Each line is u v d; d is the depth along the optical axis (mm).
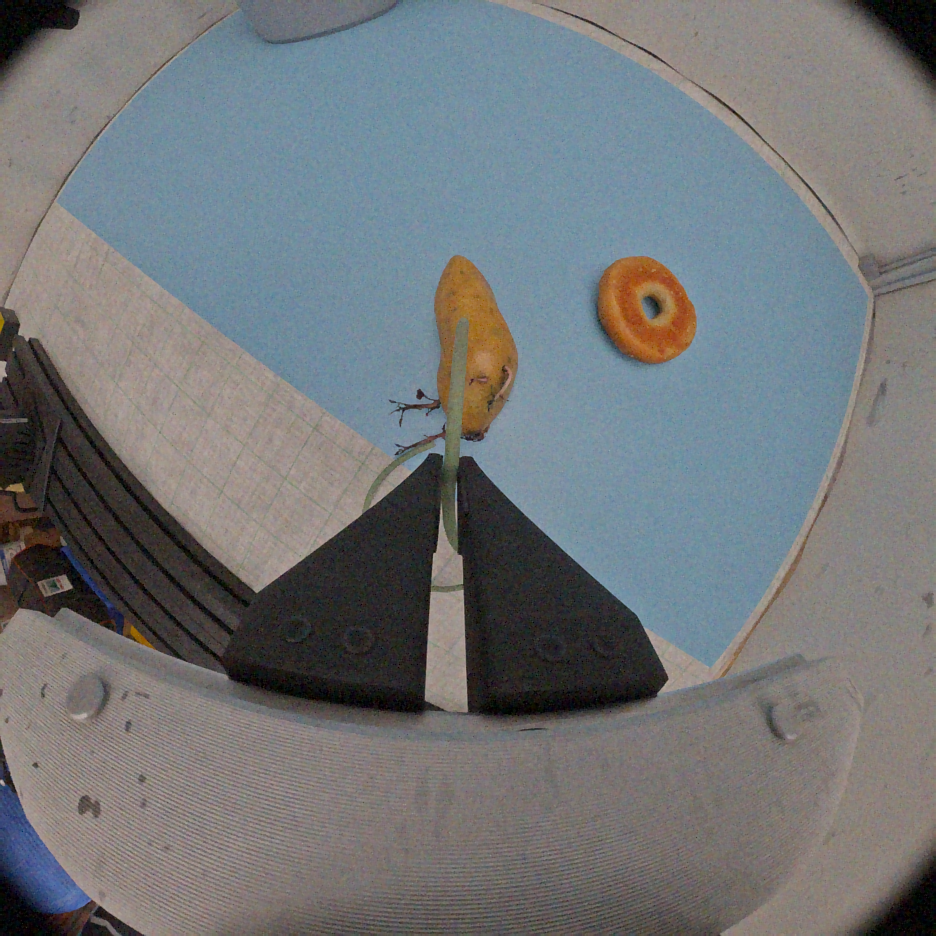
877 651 127
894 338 203
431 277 227
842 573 203
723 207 223
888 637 124
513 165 218
